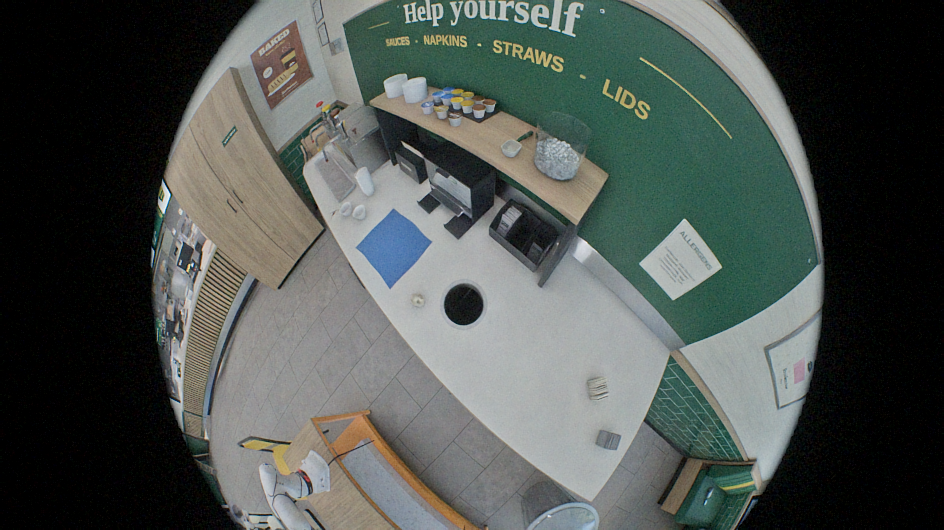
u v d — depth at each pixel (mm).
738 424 342
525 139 488
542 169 425
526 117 509
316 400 1255
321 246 1809
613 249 600
